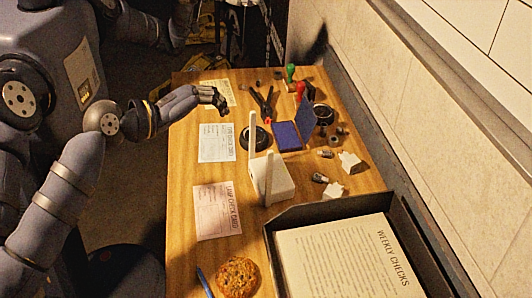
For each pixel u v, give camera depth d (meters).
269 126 1.129
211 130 1.088
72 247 1.242
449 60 0.729
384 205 0.907
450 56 0.725
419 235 0.798
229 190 0.928
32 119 0.707
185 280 0.749
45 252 0.561
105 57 3.244
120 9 1.101
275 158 0.980
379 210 0.912
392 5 0.924
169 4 4.167
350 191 0.966
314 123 1.030
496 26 0.610
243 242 0.827
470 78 0.675
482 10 0.637
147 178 2.282
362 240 0.832
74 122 0.885
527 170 0.524
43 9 0.816
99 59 1.026
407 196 0.888
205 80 1.279
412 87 0.891
